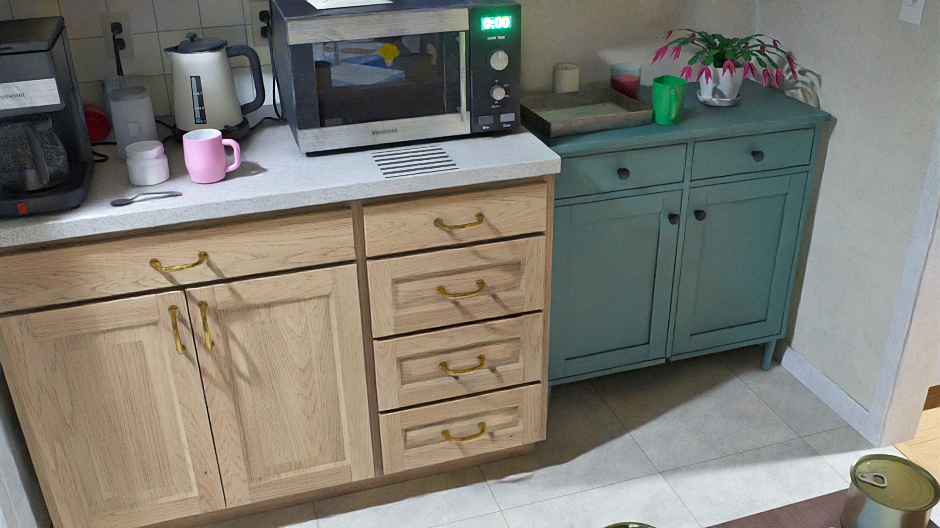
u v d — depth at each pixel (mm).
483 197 1888
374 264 1876
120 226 1652
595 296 2379
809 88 2449
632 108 2339
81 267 1678
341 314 1905
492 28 1895
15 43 1496
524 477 2305
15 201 1607
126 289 1727
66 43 1703
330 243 1822
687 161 2270
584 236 2281
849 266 2400
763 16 2599
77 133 1754
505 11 1888
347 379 1983
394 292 1928
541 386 2172
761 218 2443
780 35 2536
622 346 2488
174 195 1718
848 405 2472
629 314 2445
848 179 2351
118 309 1740
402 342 1986
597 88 2566
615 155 2195
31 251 1640
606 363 2489
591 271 2338
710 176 2315
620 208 2270
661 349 2531
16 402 1778
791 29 2484
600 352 2472
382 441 2092
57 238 1624
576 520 2157
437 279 1947
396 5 1888
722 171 2320
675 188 2295
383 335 1962
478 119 1980
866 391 2407
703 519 2152
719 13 2583
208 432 1930
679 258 2403
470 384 2100
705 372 2736
